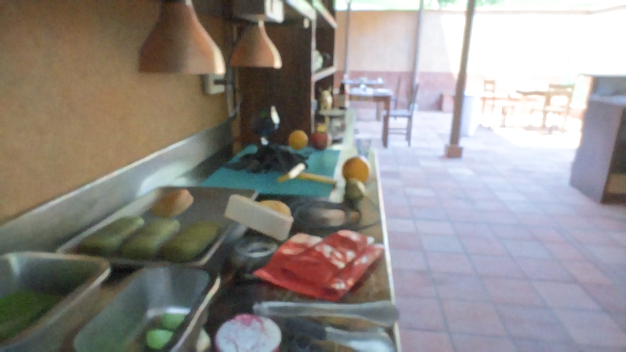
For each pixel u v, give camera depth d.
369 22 9.389
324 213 0.841
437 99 9.699
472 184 4.118
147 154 0.937
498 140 6.352
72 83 0.689
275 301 0.538
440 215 3.297
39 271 0.517
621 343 1.836
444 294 2.198
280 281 0.578
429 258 2.589
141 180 0.889
